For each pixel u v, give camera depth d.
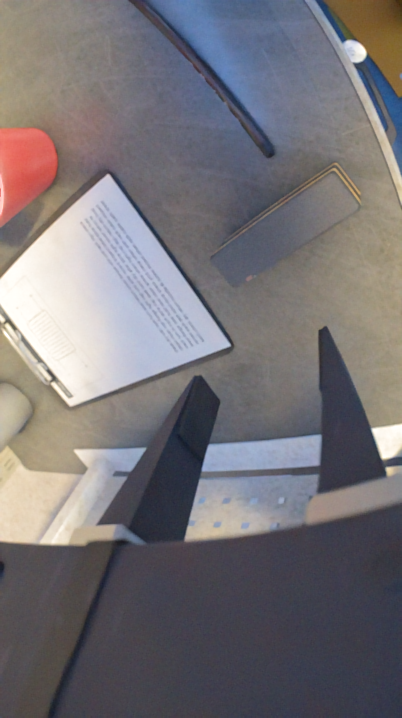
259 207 0.320
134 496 0.112
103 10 0.237
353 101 0.236
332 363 0.113
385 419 0.403
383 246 0.300
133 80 0.280
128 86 0.284
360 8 0.649
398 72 0.740
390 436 0.409
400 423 0.399
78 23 0.250
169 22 0.236
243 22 0.221
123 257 0.393
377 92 0.431
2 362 0.596
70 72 0.286
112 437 0.600
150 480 0.115
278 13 0.207
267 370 0.421
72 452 0.681
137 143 0.318
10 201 0.296
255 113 0.271
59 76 0.291
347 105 0.241
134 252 0.386
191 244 0.364
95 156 0.338
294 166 0.288
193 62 0.249
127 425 0.566
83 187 0.359
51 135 0.335
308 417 0.440
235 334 0.408
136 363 0.477
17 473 0.858
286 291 0.359
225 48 0.241
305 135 0.269
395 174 0.267
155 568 0.058
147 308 0.422
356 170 0.271
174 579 0.054
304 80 0.240
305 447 0.464
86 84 0.292
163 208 0.351
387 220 0.285
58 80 0.294
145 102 0.291
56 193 0.376
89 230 0.387
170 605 0.050
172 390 0.489
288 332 0.384
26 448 0.753
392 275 0.312
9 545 0.086
